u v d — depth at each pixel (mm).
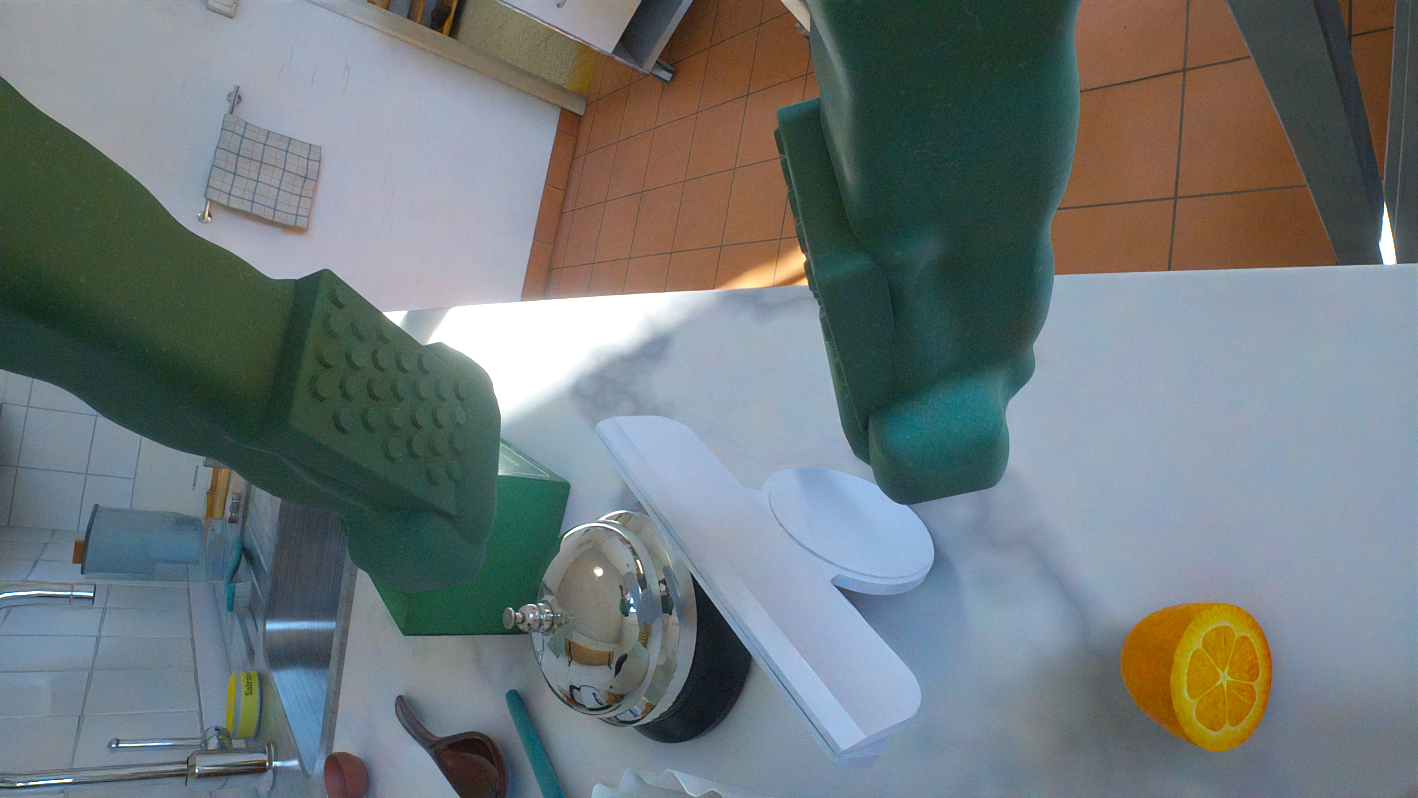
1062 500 150
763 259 1595
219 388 68
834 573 148
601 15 1795
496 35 3404
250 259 1861
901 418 73
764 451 225
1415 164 614
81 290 55
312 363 75
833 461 203
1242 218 857
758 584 139
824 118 60
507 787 298
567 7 1749
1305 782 107
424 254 2165
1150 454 137
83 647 1061
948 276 60
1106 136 1020
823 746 112
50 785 586
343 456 77
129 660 1060
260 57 1824
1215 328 131
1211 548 125
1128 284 146
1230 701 108
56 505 1611
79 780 601
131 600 1301
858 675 123
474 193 2247
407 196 2116
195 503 1633
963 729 158
